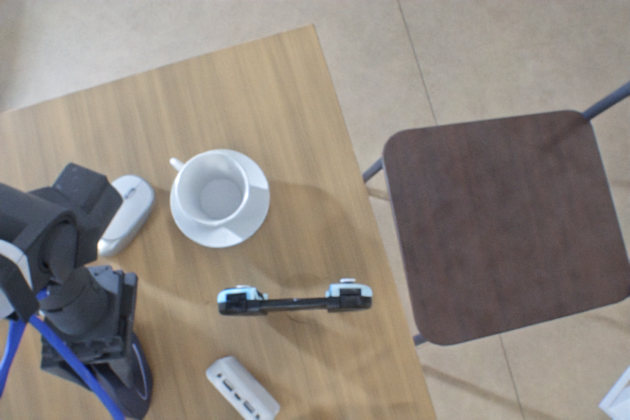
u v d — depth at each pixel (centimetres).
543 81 156.6
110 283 63.1
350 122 155.5
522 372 143.6
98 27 161.8
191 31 160.9
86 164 77.8
